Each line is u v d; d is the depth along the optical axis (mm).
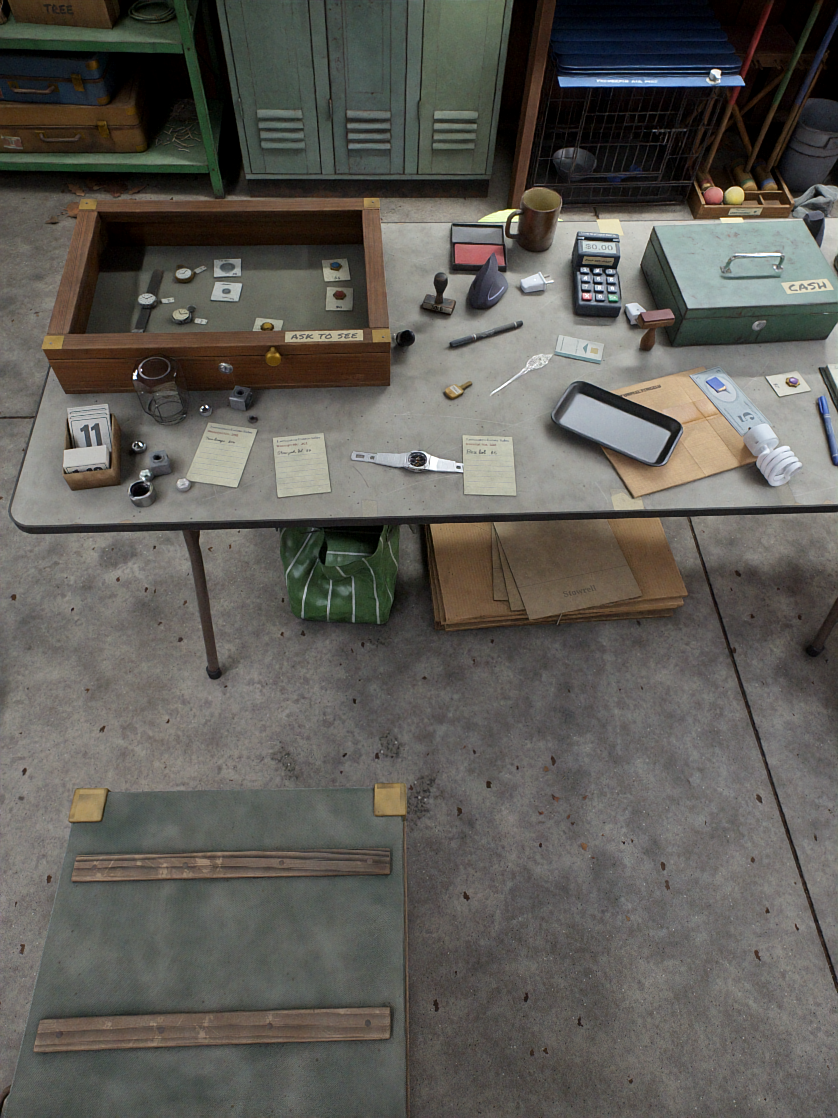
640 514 1208
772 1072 1428
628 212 2883
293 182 2812
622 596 1869
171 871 1096
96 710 1756
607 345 1406
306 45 2421
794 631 1931
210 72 2983
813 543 2081
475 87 2554
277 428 1268
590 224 1605
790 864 1626
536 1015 1460
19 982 1463
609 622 1926
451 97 2577
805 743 1772
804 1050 1449
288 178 2785
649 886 1591
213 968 1038
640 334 1425
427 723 1765
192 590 1935
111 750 1707
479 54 2471
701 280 1373
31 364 2345
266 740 1730
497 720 1775
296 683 1807
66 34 2398
